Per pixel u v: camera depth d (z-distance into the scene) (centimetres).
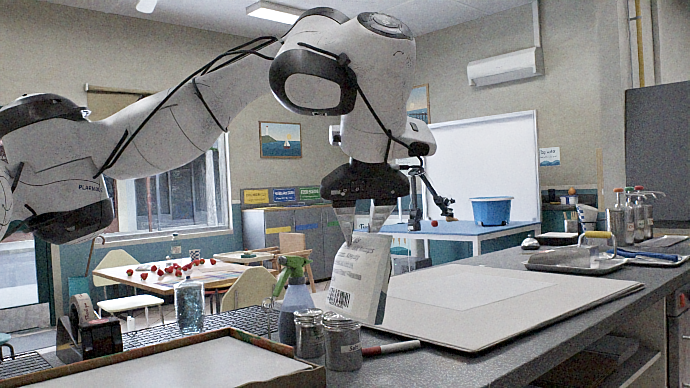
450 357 99.1
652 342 165.1
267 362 87.1
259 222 615.4
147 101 72.5
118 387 78.1
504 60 576.1
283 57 62.8
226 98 76.4
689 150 328.3
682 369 164.0
